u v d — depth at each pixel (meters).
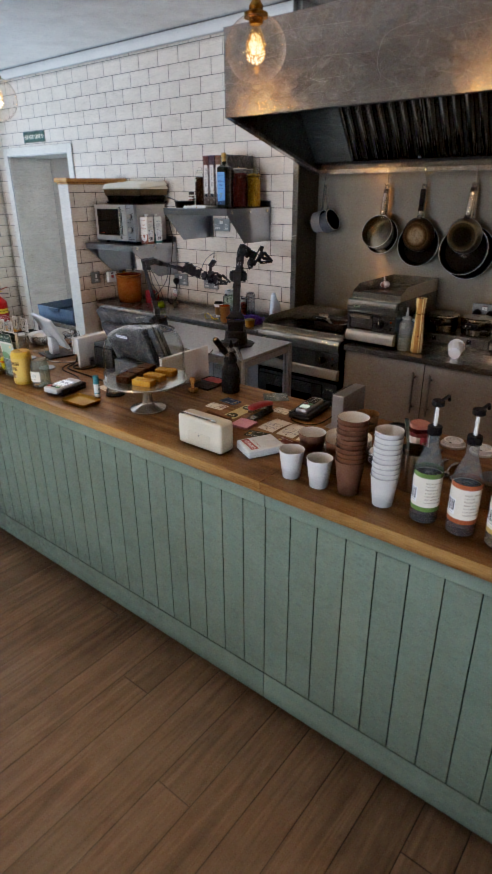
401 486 1.664
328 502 1.610
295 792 1.771
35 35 3.955
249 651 2.076
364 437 1.563
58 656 2.296
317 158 3.659
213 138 3.920
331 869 1.570
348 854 1.605
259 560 1.883
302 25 2.574
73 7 3.358
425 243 3.371
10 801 1.751
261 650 2.029
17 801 1.751
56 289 6.206
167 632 2.393
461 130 3.027
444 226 3.377
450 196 3.304
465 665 1.494
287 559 1.796
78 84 4.572
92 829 1.673
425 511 1.485
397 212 3.527
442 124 3.051
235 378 2.445
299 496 1.642
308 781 1.804
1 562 2.881
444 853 1.606
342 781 1.803
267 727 1.986
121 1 3.258
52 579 2.752
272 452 1.897
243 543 1.911
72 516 2.614
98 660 2.275
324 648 1.817
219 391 2.504
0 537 3.089
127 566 2.443
